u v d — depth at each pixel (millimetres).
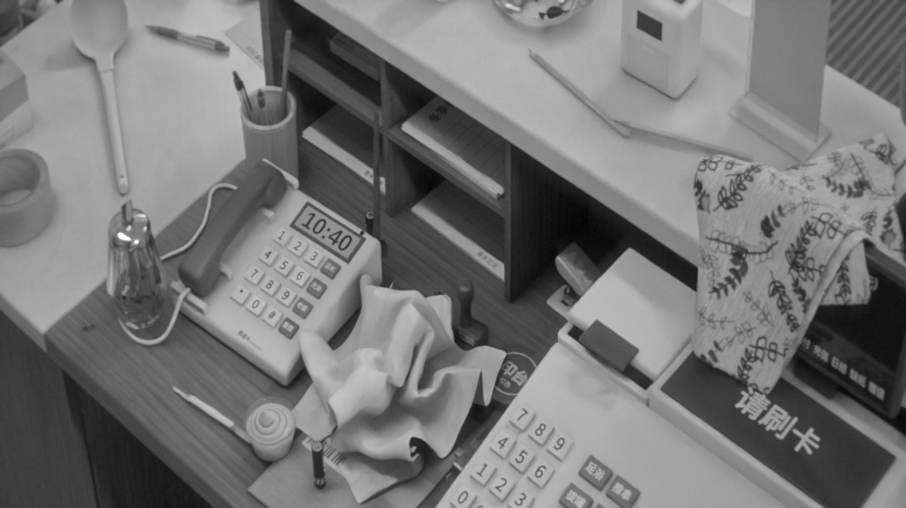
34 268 2323
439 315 2188
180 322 2255
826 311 1807
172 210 2388
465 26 2193
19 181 2414
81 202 2402
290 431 2095
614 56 2151
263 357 2180
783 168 2018
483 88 2117
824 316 1811
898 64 3894
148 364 2211
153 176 2432
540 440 1892
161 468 2541
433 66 2145
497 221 2355
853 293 1759
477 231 2343
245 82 2555
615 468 1864
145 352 2224
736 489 1826
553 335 2229
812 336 1829
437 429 2120
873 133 2055
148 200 2401
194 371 2202
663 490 1841
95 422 2391
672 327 1939
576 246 2225
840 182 1982
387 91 2262
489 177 2222
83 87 2558
